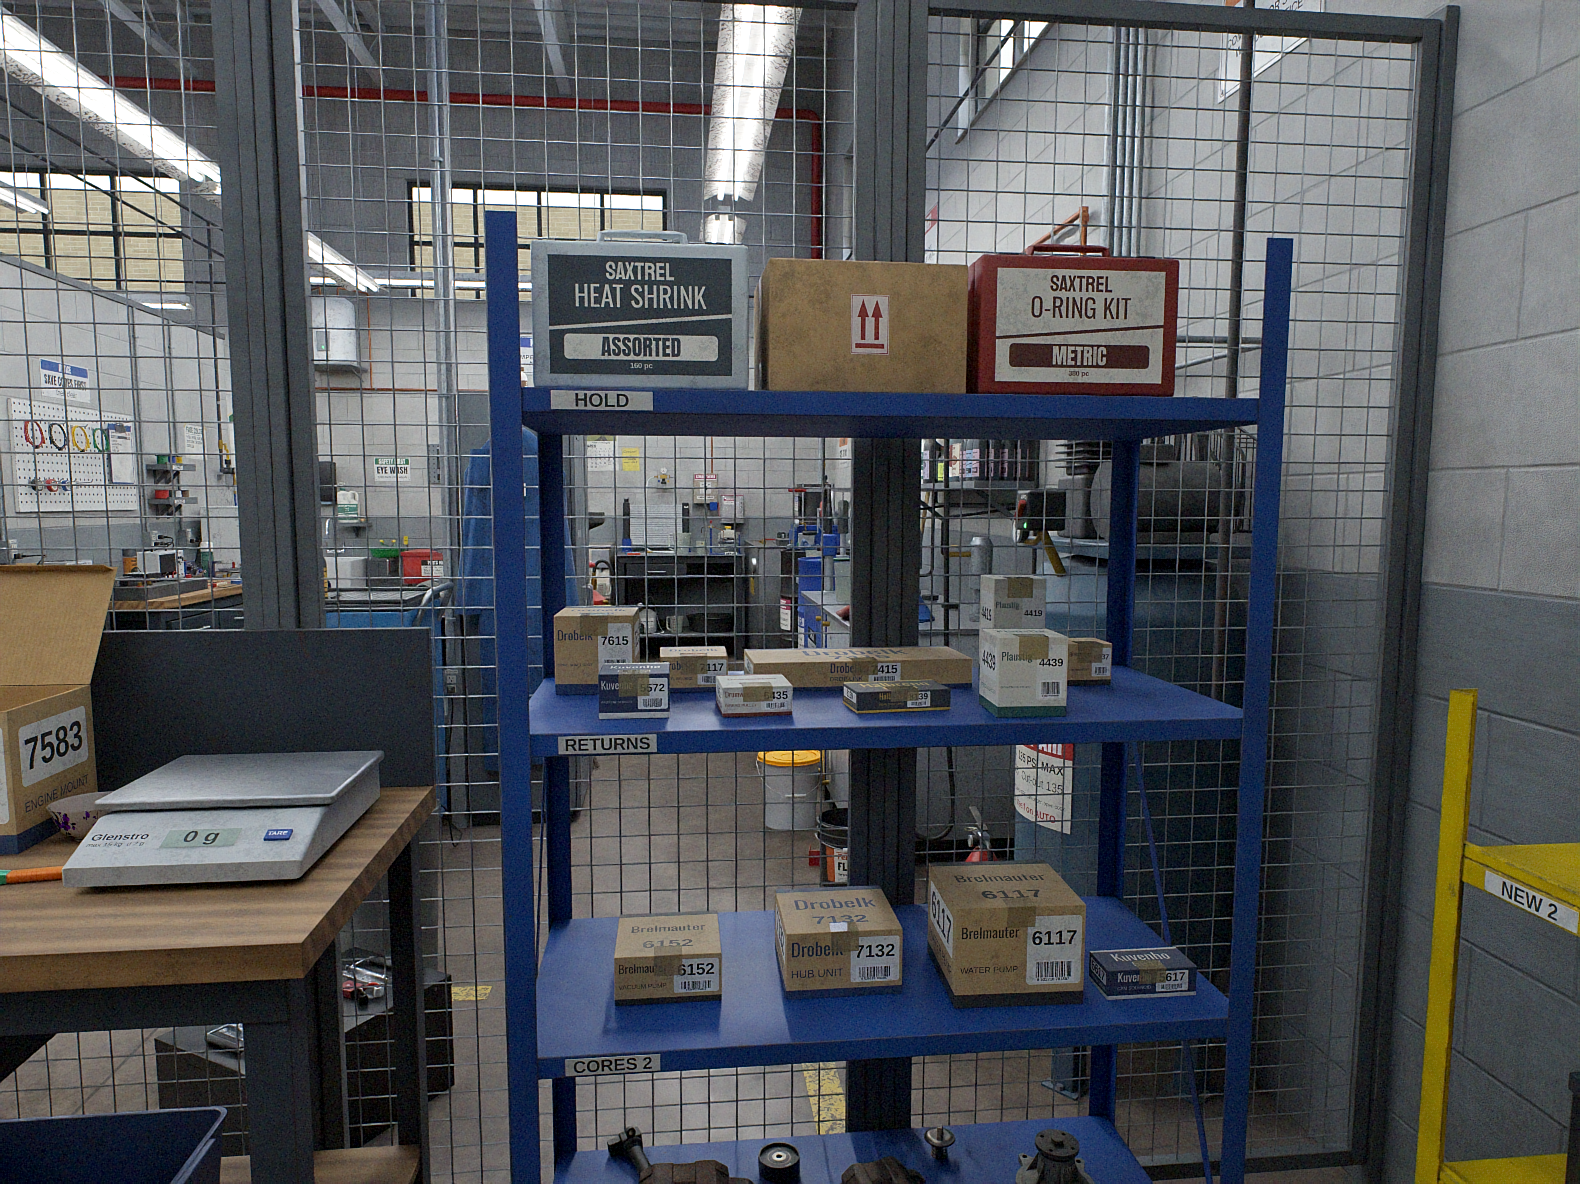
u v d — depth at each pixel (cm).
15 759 135.1
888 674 157.1
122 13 734.1
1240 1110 143.2
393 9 829.3
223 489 700.0
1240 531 232.1
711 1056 133.7
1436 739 184.9
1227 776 230.6
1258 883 139.8
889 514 175.4
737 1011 143.1
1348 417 208.2
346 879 127.0
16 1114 229.4
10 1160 152.2
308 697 164.4
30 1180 152.6
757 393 125.5
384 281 780.5
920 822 383.6
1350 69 206.6
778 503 937.6
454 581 418.8
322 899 120.6
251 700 163.5
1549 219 160.1
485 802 431.6
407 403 891.0
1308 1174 210.4
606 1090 239.5
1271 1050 237.4
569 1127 178.7
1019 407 129.4
